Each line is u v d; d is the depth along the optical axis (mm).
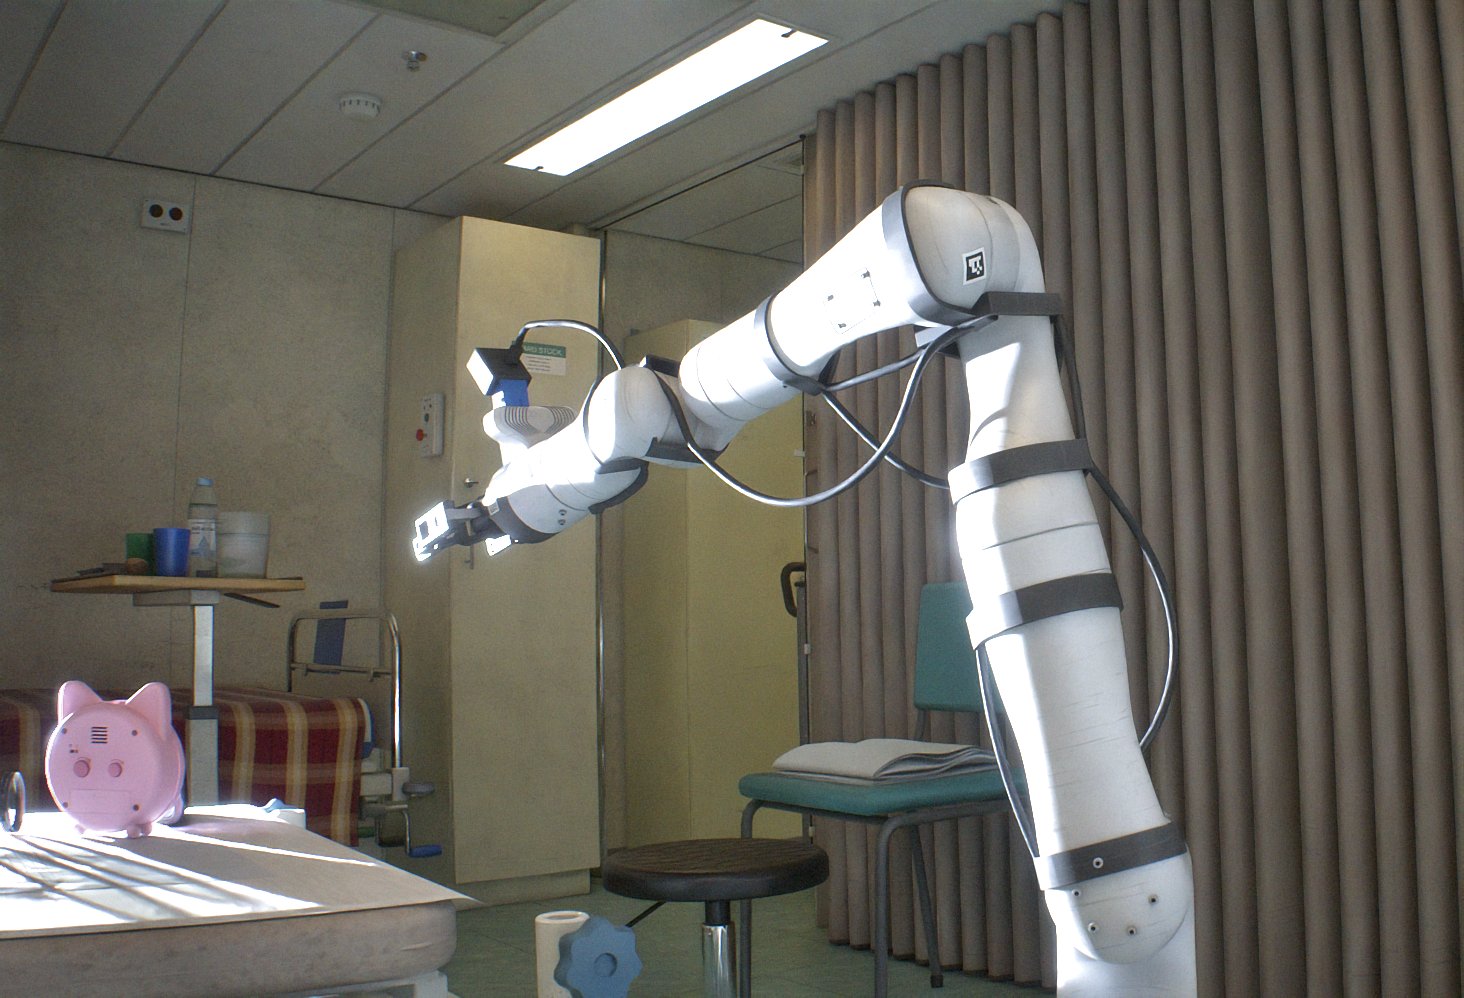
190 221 3722
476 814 3616
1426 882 2225
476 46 3051
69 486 3395
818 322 959
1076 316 2877
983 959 2930
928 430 3158
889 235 911
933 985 2841
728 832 4113
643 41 3090
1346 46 2505
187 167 3691
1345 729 2363
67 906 764
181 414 3643
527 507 1163
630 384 1072
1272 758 2480
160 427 3596
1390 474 2391
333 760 2852
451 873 3559
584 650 3927
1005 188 3084
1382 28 2456
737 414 1047
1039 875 862
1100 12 2920
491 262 3877
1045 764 865
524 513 1168
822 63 3274
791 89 3426
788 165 3986
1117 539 2749
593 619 3962
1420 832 2242
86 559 3403
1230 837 2503
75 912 749
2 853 924
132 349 3564
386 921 817
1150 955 844
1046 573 879
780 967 3027
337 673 3416
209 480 2745
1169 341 2705
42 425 3362
